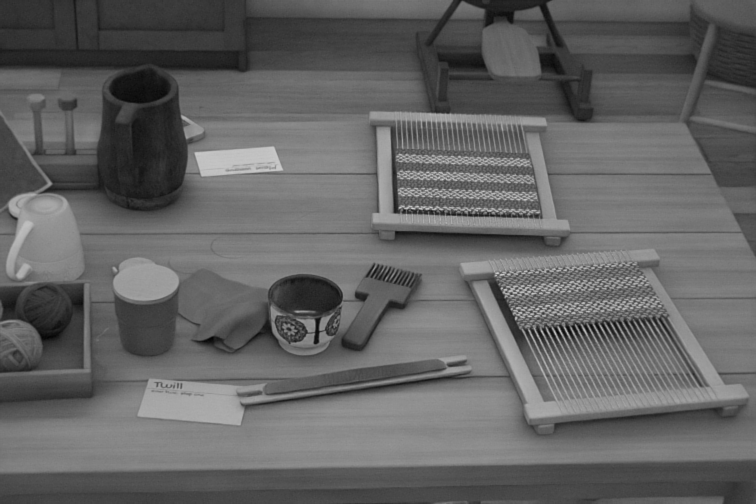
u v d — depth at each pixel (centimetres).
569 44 456.1
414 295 212.4
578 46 455.2
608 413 189.0
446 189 230.0
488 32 423.6
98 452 181.9
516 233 223.3
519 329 207.0
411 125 246.5
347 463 182.6
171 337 198.1
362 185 236.3
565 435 189.0
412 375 195.6
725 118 421.8
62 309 196.0
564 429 189.9
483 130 253.0
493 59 412.2
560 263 215.2
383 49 446.7
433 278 216.1
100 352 198.0
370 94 422.9
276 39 448.6
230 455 182.7
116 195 226.1
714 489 199.2
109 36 418.4
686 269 221.4
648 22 472.0
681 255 224.4
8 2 411.4
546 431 188.5
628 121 417.5
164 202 227.2
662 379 194.2
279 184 235.3
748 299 215.8
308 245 221.5
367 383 193.7
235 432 186.2
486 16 431.1
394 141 248.3
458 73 436.3
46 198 209.2
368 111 414.6
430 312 209.2
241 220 226.2
